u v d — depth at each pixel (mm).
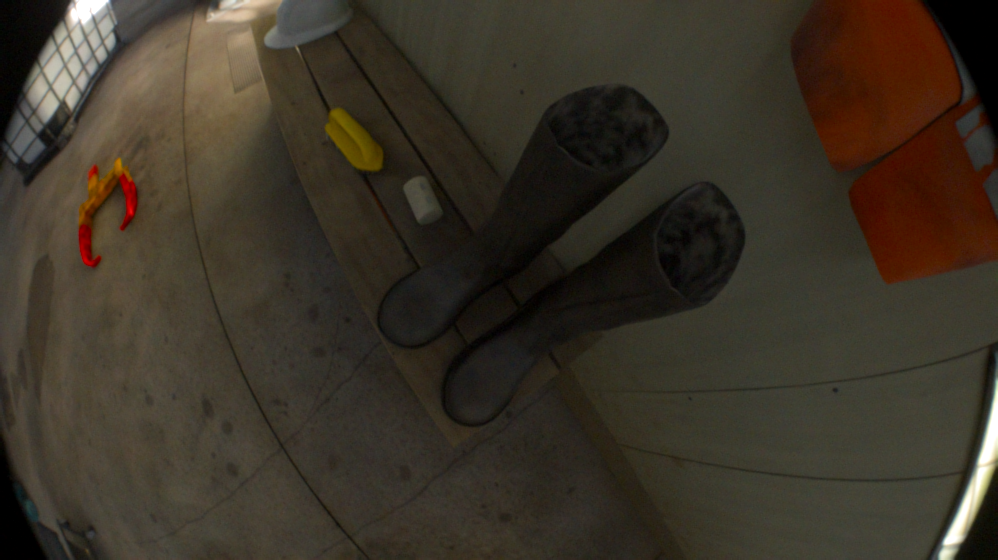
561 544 871
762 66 171
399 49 672
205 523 566
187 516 545
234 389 726
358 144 481
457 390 461
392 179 560
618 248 284
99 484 375
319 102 555
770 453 364
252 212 849
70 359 438
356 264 509
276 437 738
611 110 278
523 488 891
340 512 732
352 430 806
